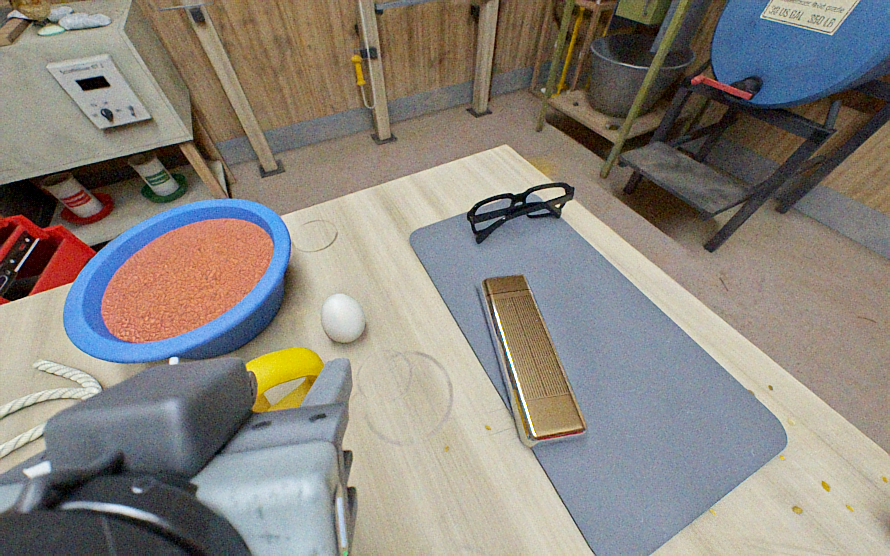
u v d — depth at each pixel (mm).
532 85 2504
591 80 1825
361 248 400
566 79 2592
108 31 973
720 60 1147
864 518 229
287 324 336
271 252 315
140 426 61
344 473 83
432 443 264
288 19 1643
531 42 2362
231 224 339
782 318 1266
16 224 786
